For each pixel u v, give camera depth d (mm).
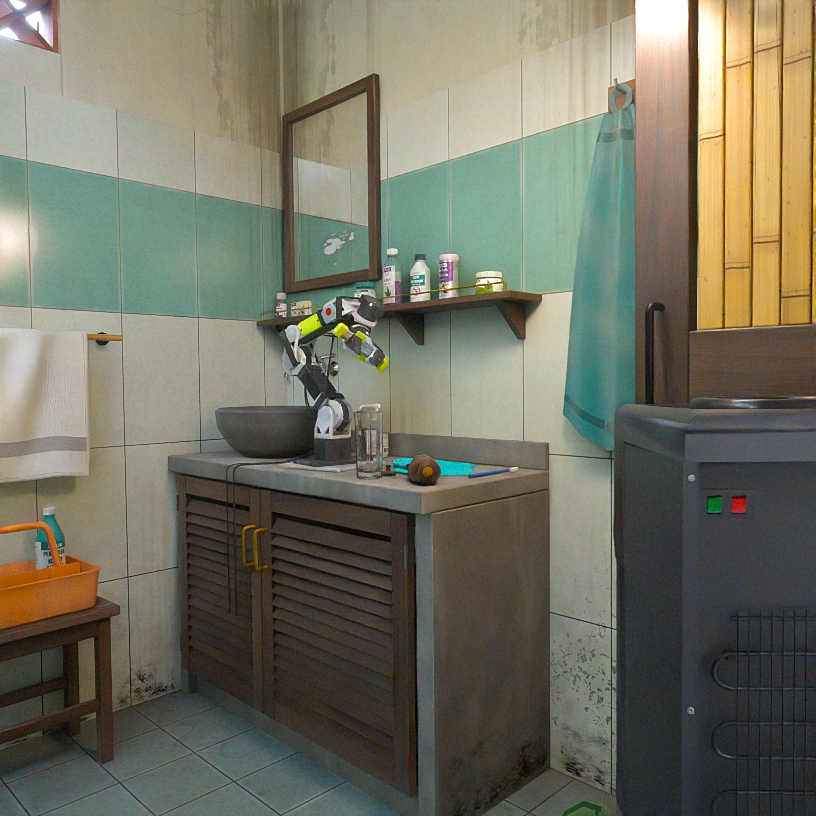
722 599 718
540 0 1774
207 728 2044
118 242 2135
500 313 1883
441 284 1911
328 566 1709
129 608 2178
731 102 1074
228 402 2407
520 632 1714
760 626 703
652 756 803
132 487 2178
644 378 1170
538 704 1772
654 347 1157
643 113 1157
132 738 1991
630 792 901
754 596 717
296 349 1941
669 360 1141
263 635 1910
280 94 2542
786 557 714
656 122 1143
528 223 1811
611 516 1673
